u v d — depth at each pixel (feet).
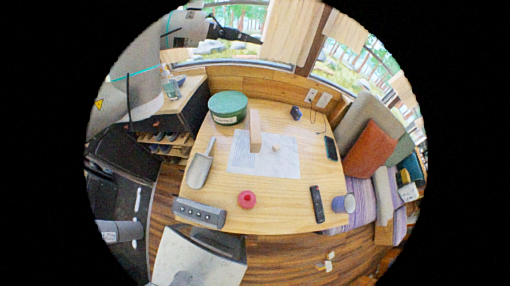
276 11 0.502
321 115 2.016
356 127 1.372
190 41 0.378
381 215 1.462
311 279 1.988
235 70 1.431
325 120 1.964
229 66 1.358
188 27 0.270
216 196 1.161
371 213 1.643
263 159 1.415
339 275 1.939
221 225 0.853
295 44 0.879
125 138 1.481
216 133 1.510
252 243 2.511
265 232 1.052
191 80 1.308
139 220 2.120
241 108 1.398
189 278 0.729
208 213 0.867
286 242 2.584
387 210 1.513
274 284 1.939
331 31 0.565
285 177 1.345
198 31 0.327
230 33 0.407
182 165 3.194
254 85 1.701
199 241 1.575
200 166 1.264
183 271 0.793
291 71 1.414
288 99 1.912
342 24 0.394
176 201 0.860
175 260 0.855
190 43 0.397
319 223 1.088
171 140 1.832
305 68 1.263
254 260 2.289
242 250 1.477
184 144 1.899
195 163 1.226
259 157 1.420
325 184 1.363
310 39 0.751
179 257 0.892
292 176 1.360
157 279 0.594
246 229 1.048
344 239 2.615
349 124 1.438
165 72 0.703
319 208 1.165
